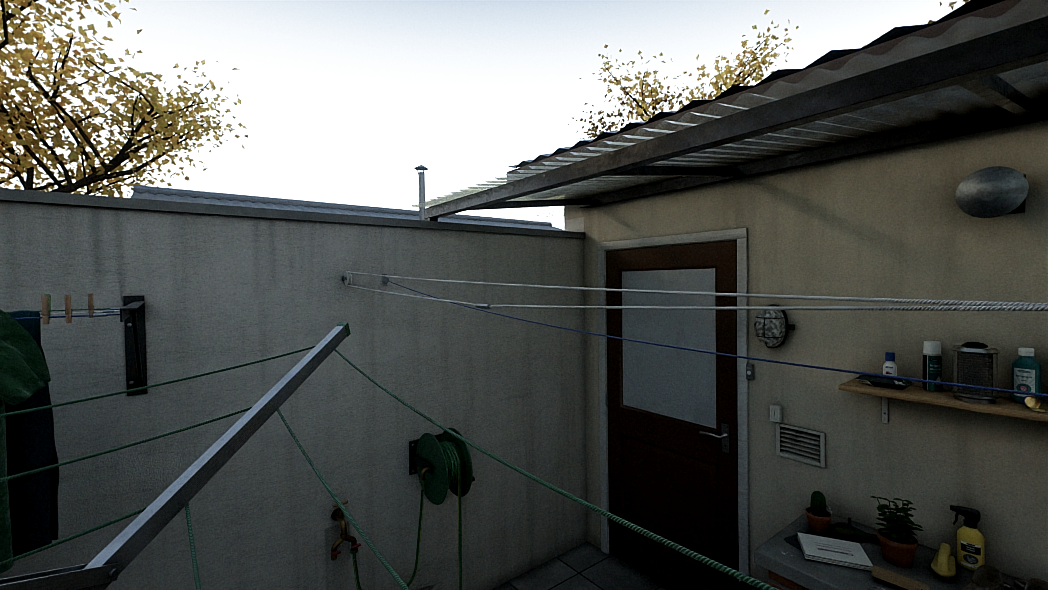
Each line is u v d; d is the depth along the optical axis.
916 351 1.834
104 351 1.740
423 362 2.522
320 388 2.201
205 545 1.936
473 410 2.720
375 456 2.367
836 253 2.040
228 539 1.985
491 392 2.796
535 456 3.011
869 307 0.574
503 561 2.864
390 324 2.407
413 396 2.489
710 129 1.260
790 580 1.707
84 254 1.704
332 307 2.230
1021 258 1.608
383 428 2.390
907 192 1.843
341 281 2.255
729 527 2.468
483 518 2.771
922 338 1.819
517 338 2.911
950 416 1.762
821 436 2.096
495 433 2.817
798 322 2.168
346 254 2.268
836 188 2.033
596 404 3.206
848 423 2.022
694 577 2.643
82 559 1.712
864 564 1.677
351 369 2.288
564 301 3.152
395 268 2.420
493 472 2.811
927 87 0.921
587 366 3.264
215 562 1.958
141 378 1.751
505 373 2.858
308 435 2.172
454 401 2.642
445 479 2.213
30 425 1.300
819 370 2.105
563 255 3.142
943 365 1.773
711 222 2.497
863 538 1.858
